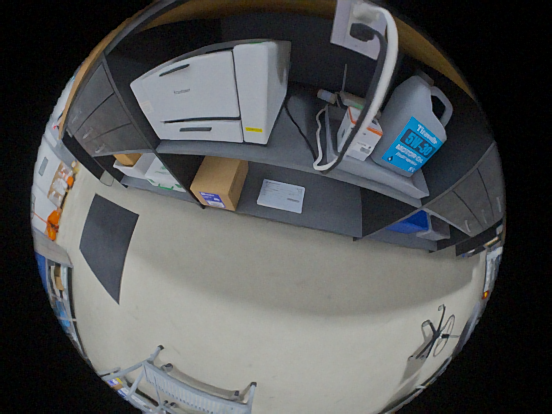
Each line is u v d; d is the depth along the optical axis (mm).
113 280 576
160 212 807
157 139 354
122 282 593
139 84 157
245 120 270
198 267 691
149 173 679
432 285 571
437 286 553
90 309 372
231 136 314
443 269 604
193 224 783
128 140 313
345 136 294
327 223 693
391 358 380
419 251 705
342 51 329
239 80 185
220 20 230
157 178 664
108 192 877
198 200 732
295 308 621
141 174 730
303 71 501
